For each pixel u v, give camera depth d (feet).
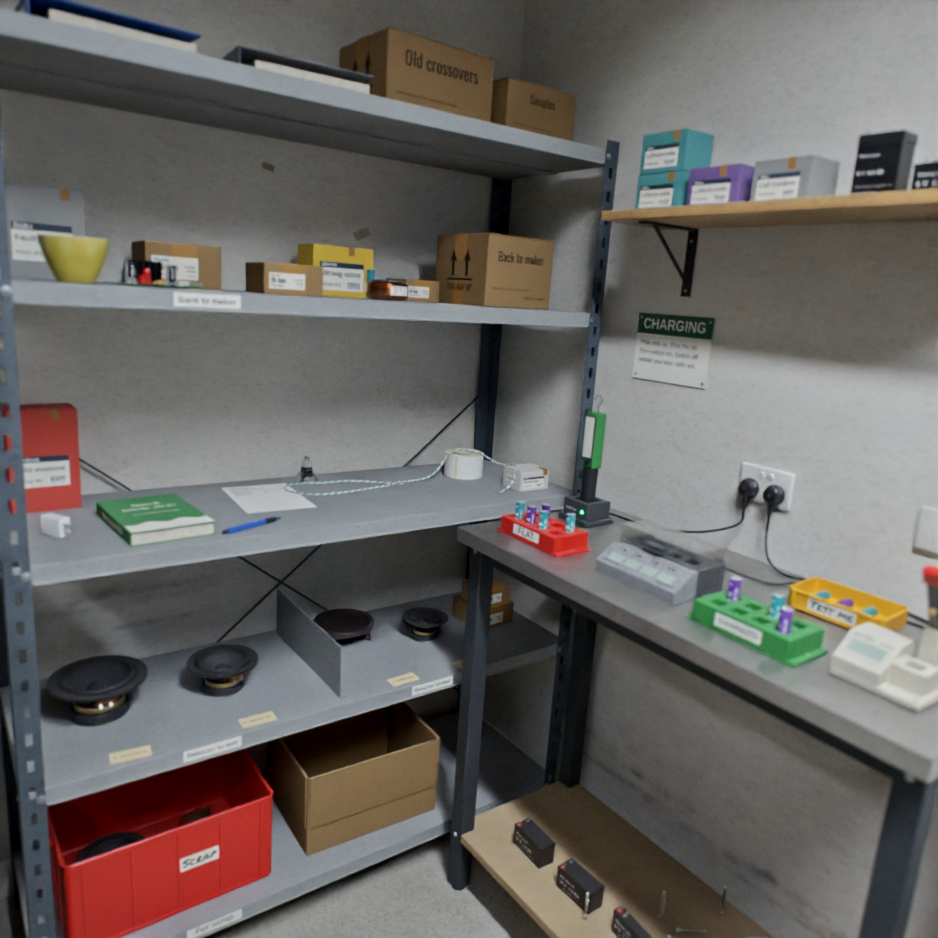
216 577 6.026
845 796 4.709
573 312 5.725
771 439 4.933
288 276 4.752
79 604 5.467
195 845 5.022
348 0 5.642
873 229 4.310
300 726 5.111
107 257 5.087
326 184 5.849
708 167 4.589
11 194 4.314
